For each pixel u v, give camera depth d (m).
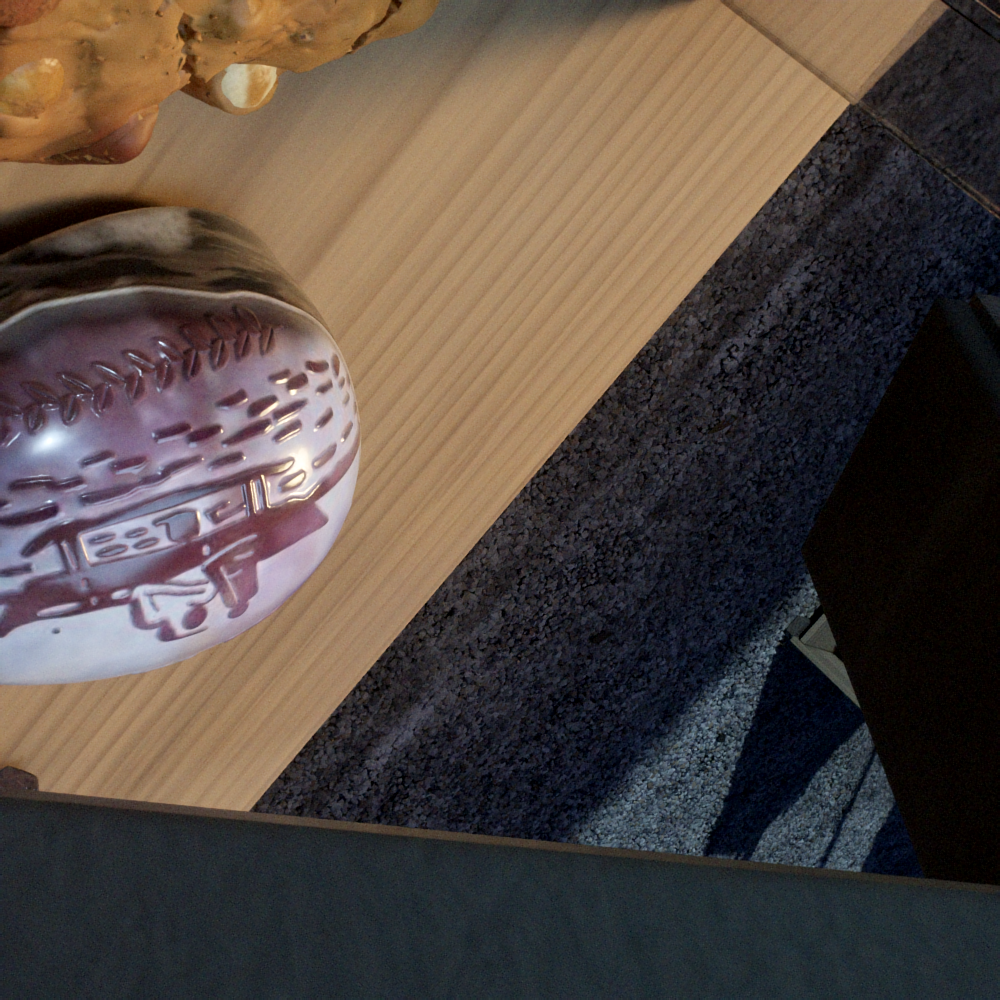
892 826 5.957
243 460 0.212
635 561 2.877
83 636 0.210
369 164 0.255
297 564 0.225
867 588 0.093
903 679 0.089
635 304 0.336
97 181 0.221
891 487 0.093
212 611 0.218
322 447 0.222
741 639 3.531
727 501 2.993
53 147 0.180
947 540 0.087
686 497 2.841
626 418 2.508
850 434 3.164
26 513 0.201
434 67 0.250
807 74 0.321
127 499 0.205
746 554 3.230
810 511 3.309
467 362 0.309
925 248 2.817
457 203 0.275
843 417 3.086
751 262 2.437
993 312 0.090
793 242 2.487
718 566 3.177
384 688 2.567
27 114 0.170
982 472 0.085
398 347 0.292
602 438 2.502
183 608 0.214
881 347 2.991
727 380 2.654
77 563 0.204
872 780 5.262
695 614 3.267
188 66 0.180
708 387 2.665
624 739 3.459
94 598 0.207
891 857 6.364
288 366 0.219
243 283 0.221
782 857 5.139
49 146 0.180
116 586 0.207
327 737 2.551
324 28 0.185
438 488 0.333
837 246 2.595
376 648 0.360
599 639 3.004
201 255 0.220
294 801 2.630
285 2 0.179
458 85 0.256
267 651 0.331
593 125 0.286
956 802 0.083
